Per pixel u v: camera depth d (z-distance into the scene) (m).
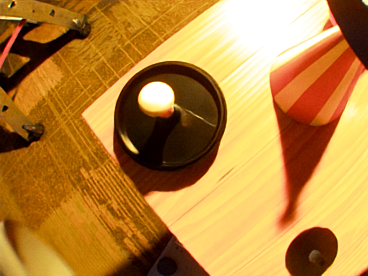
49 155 1.118
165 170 0.253
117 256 0.999
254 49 0.285
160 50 0.302
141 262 0.981
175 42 0.301
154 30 1.133
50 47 1.219
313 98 0.222
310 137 0.260
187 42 0.299
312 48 0.195
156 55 0.302
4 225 0.053
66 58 1.187
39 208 1.087
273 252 0.248
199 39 0.297
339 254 0.233
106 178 1.058
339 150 0.253
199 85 0.266
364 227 0.233
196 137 0.258
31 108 1.177
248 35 0.289
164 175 0.278
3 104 0.864
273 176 0.261
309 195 0.251
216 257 0.256
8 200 1.124
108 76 1.130
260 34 0.287
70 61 1.180
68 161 1.097
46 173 1.107
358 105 0.256
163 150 0.261
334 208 0.244
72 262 1.023
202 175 0.272
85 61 1.164
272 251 0.248
